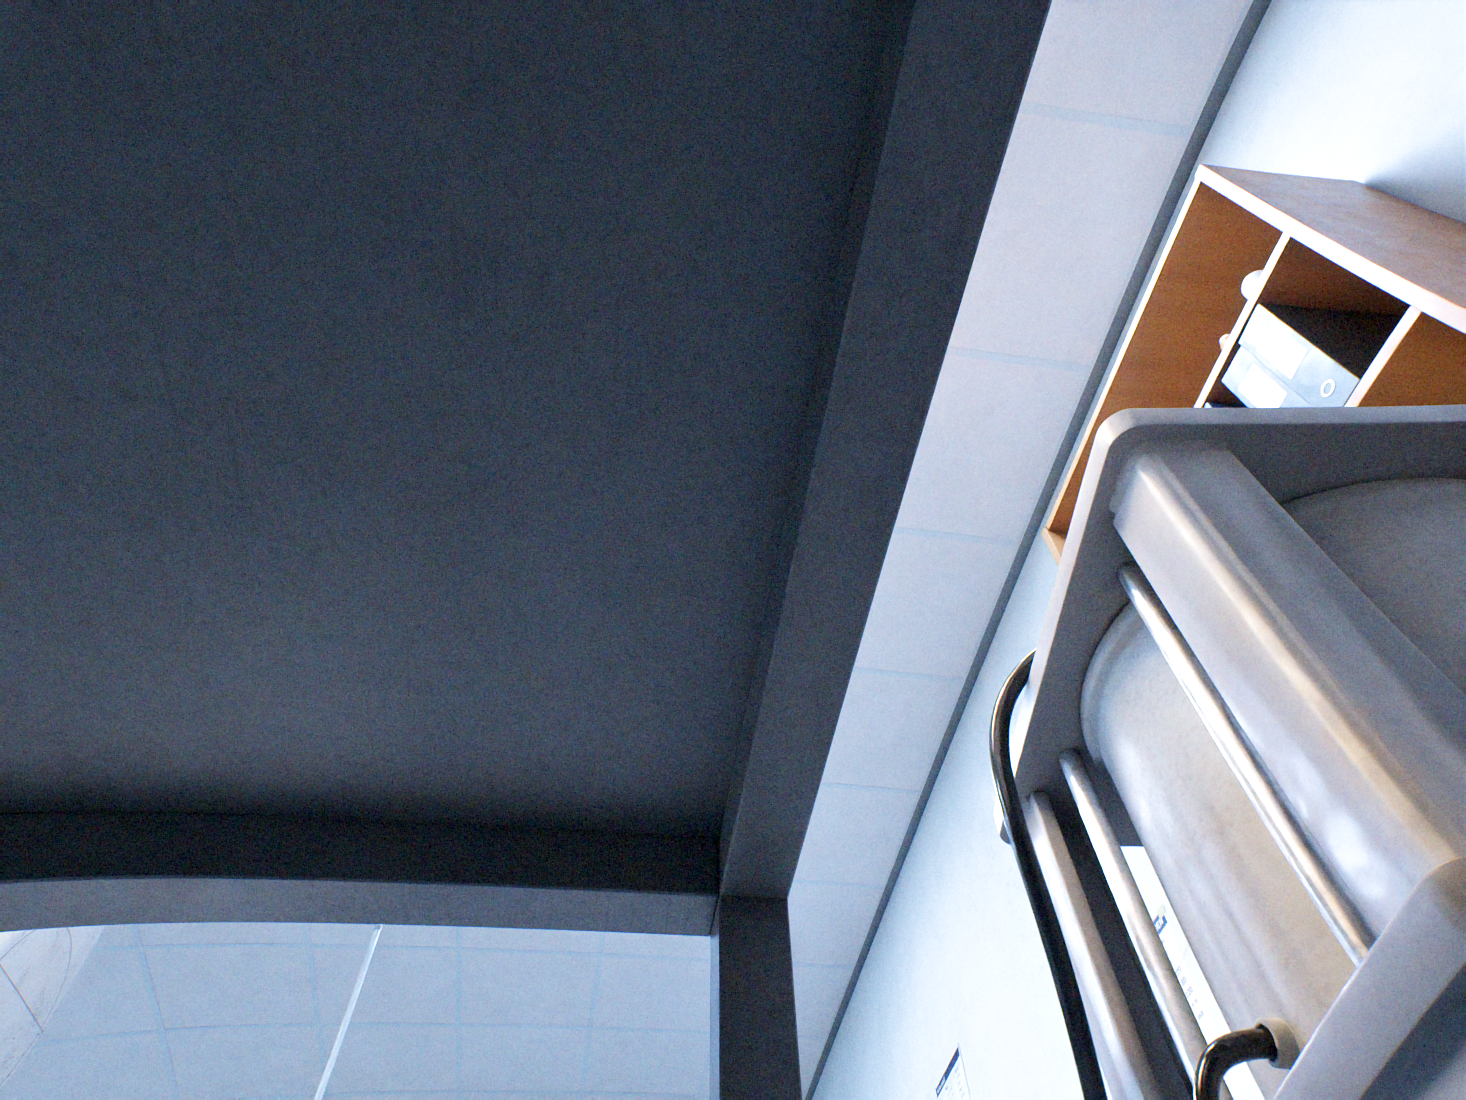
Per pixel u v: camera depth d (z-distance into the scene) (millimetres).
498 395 484
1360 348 1427
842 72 404
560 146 417
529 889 647
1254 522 570
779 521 537
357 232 435
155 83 402
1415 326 1257
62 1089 4518
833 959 4352
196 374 473
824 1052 4830
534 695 609
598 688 608
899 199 388
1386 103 1798
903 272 405
